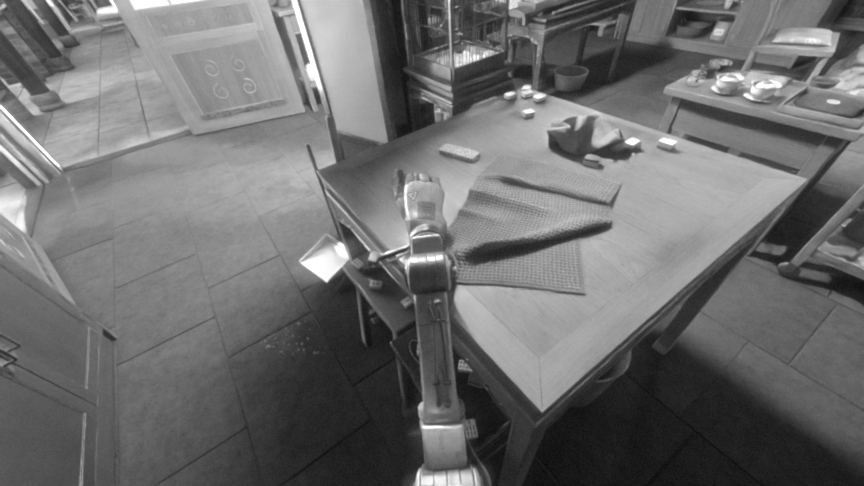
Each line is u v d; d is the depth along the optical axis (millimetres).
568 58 3726
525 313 607
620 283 635
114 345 1573
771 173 822
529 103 1221
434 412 531
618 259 676
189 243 2047
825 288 1459
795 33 2365
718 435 1113
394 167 996
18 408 970
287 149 2797
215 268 1874
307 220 2106
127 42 6320
